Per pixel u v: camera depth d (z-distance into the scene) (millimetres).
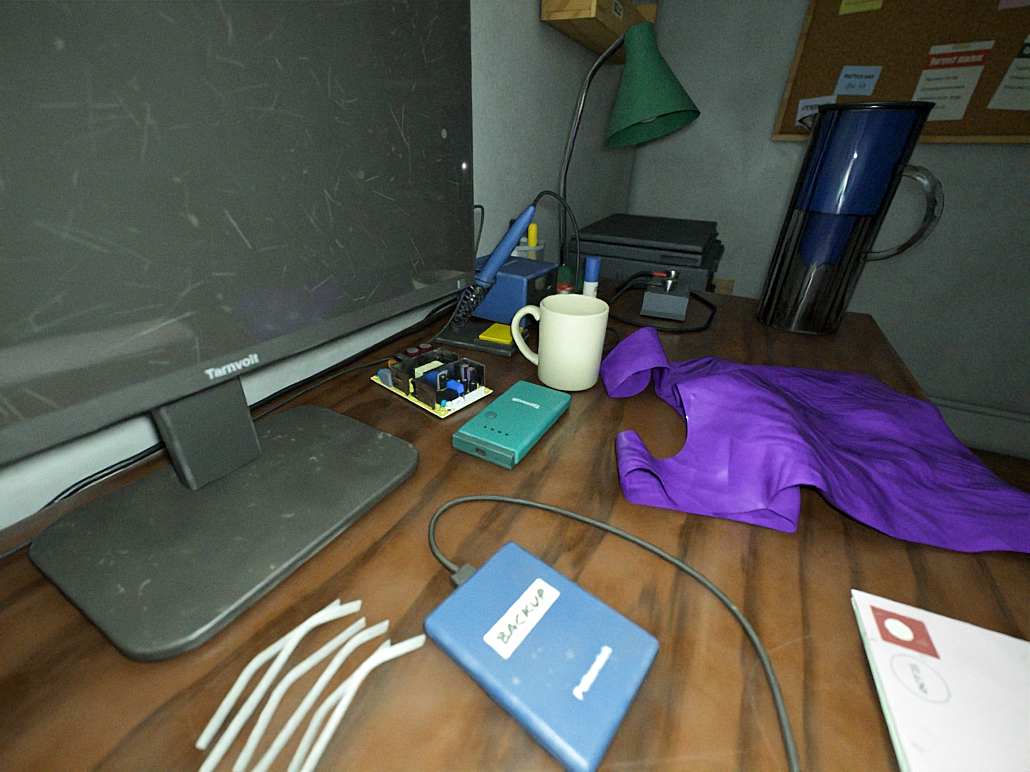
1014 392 1653
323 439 407
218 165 251
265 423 427
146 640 245
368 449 396
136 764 210
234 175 259
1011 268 1519
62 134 199
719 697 241
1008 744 224
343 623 269
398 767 210
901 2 1370
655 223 1275
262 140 267
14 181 191
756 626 277
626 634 252
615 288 880
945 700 240
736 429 385
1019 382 1636
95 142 208
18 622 267
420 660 252
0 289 195
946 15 1345
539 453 421
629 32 678
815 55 1490
